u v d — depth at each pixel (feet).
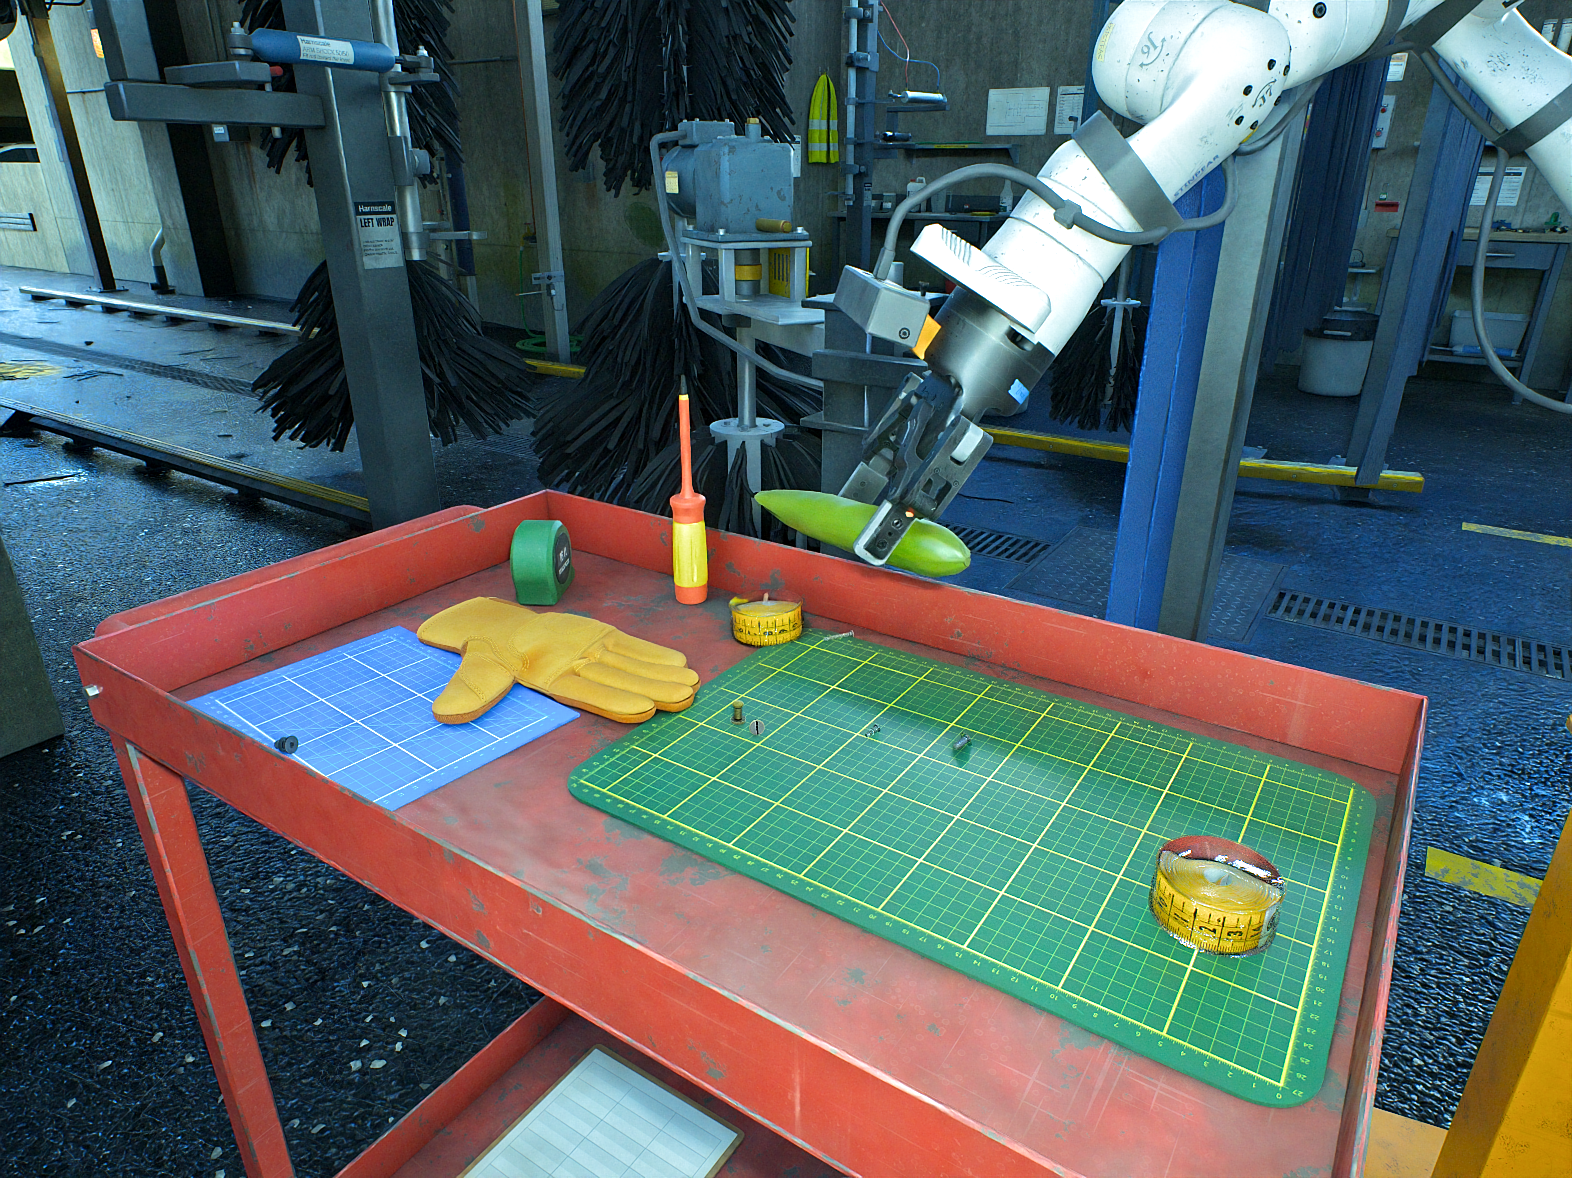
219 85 4.799
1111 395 13.365
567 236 23.695
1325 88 7.567
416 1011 4.834
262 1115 2.857
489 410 12.925
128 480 13.006
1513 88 2.263
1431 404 17.741
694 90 9.737
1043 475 13.449
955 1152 1.167
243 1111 2.801
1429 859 5.946
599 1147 3.581
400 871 1.720
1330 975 1.602
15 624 6.754
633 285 10.414
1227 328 3.582
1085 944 1.664
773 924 1.717
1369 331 17.669
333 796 1.769
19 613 6.760
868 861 1.861
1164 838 1.930
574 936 1.476
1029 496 12.574
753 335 6.239
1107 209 1.807
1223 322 3.582
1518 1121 3.038
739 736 2.269
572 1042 4.026
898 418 2.092
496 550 3.251
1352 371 18.041
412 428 6.195
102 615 9.085
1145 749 2.227
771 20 9.991
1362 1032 1.389
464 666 2.418
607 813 2.005
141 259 34.981
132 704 2.167
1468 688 7.933
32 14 29.499
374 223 5.678
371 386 5.969
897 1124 1.209
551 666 2.440
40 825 6.183
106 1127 4.241
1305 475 12.534
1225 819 1.988
